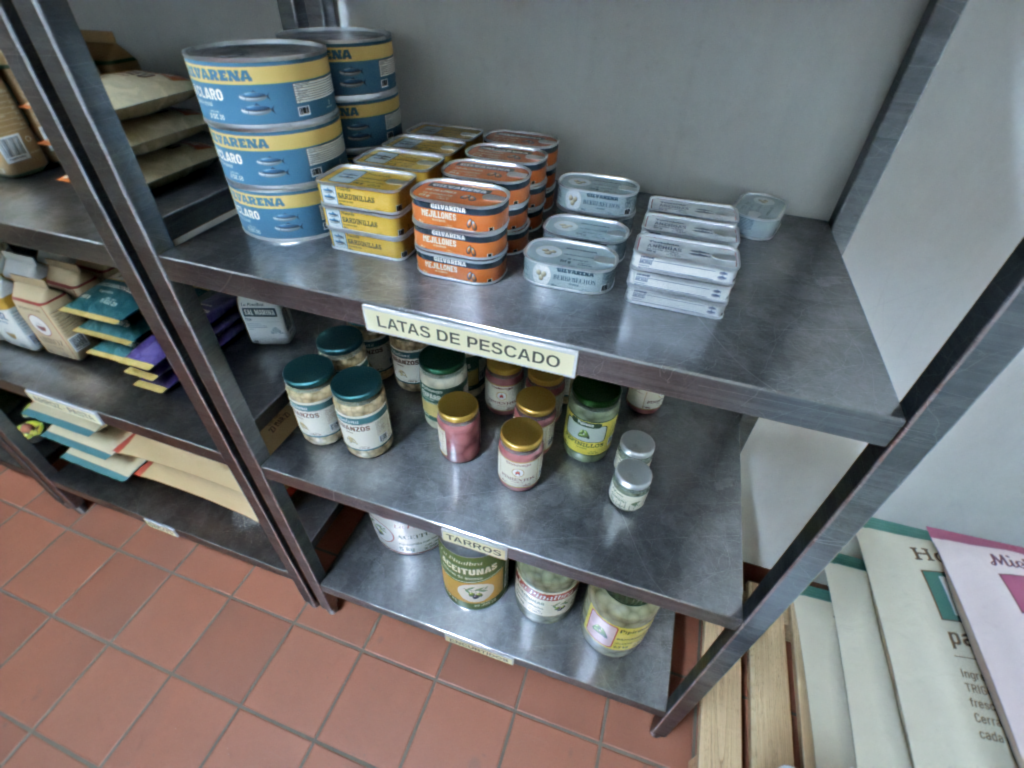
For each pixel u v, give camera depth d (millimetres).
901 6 562
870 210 704
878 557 892
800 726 1019
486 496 813
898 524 969
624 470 773
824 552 532
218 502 1229
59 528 1414
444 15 721
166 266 585
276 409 979
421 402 976
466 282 546
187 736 1050
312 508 1291
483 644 1050
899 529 960
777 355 467
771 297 548
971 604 709
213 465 1146
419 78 790
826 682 981
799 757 1057
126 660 1159
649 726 1096
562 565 728
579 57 701
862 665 874
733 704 1046
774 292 557
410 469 850
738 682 1079
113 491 1308
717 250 502
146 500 1291
